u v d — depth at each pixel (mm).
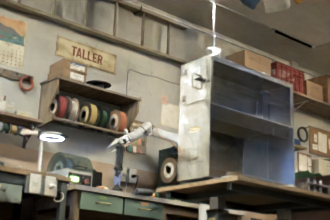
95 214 4272
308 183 3073
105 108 4815
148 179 5160
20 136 4482
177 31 5716
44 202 4285
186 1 5441
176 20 5706
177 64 5634
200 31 5902
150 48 5327
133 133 4712
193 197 3020
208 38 5967
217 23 5851
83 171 4276
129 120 4972
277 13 5601
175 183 4925
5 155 4379
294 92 6161
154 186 5187
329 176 3386
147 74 5378
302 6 5450
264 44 6289
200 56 5847
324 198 3037
